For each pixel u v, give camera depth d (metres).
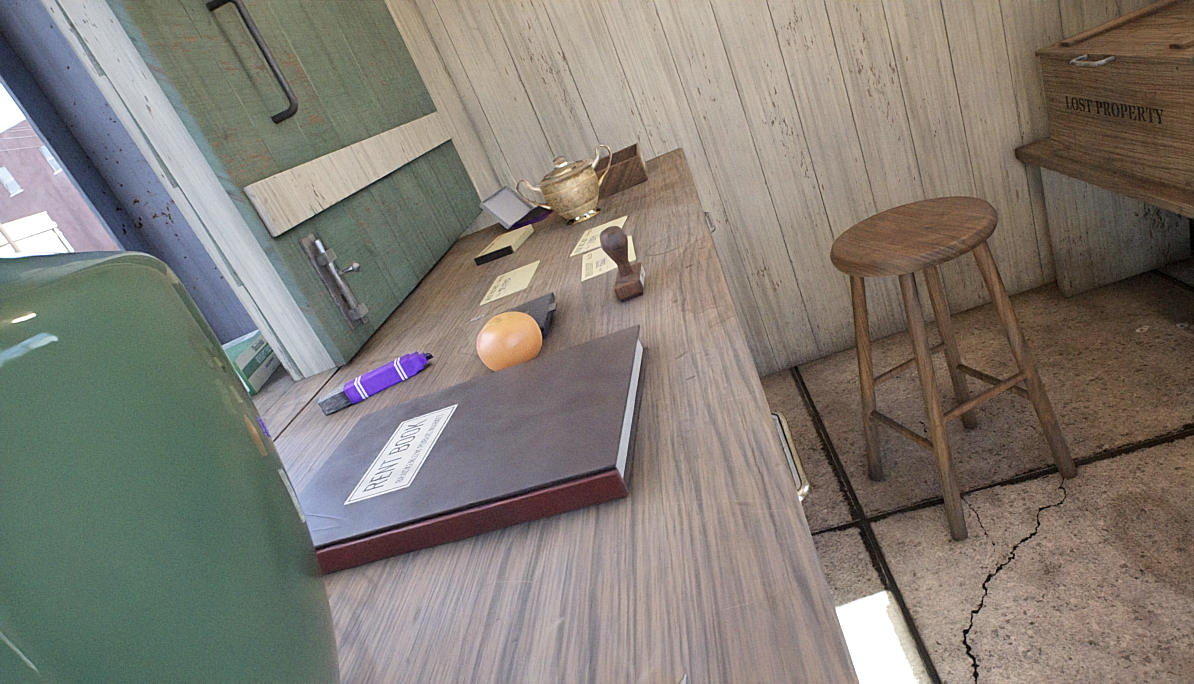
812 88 1.978
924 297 2.226
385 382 0.824
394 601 0.436
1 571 0.160
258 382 1.093
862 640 1.349
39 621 0.166
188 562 0.201
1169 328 1.776
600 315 0.751
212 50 0.932
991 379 1.547
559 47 1.973
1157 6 1.610
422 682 0.362
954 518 1.443
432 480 0.507
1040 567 1.332
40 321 0.178
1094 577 1.270
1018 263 2.159
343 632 0.429
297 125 1.076
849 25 1.903
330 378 0.977
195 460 0.211
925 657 1.272
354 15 1.437
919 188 2.079
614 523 0.415
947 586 1.377
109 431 0.186
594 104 2.034
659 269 0.808
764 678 0.283
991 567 1.375
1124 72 1.463
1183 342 1.711
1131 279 2.026
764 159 2.071
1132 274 2.032
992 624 1.270
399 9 1.796
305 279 0.959
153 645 0.189
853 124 2.013
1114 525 1.346
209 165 0.874
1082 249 2.009
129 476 0.188
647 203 1.139
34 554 0.166
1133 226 1.972
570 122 2.061
